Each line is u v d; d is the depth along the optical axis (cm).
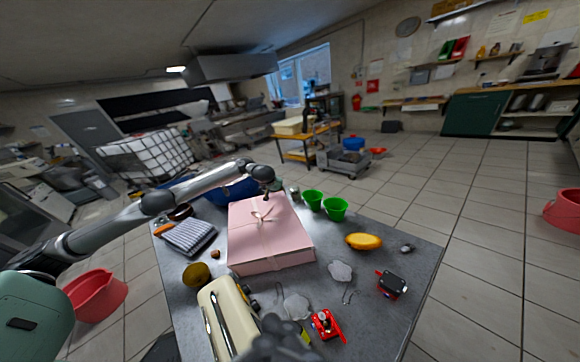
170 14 181.9
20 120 347.5
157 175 290.9
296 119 266.0
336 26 326.4
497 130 244.1
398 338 34.0
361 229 59.3
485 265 103.2
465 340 77.8
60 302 40.1
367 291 42.2
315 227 64.0
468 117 243.0
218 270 55.1
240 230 57.7
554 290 87.5
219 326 31.2
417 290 40.5
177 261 61.5
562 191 113.5
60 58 233.2
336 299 41.9
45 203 224.7
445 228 130.3
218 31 250.3
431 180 185.0
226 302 34.7
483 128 238.8
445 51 248.8
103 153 277.9
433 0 231.9
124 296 126.4
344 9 264.0
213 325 31.5
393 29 274.6
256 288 47.8
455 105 245.3
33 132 362.1
